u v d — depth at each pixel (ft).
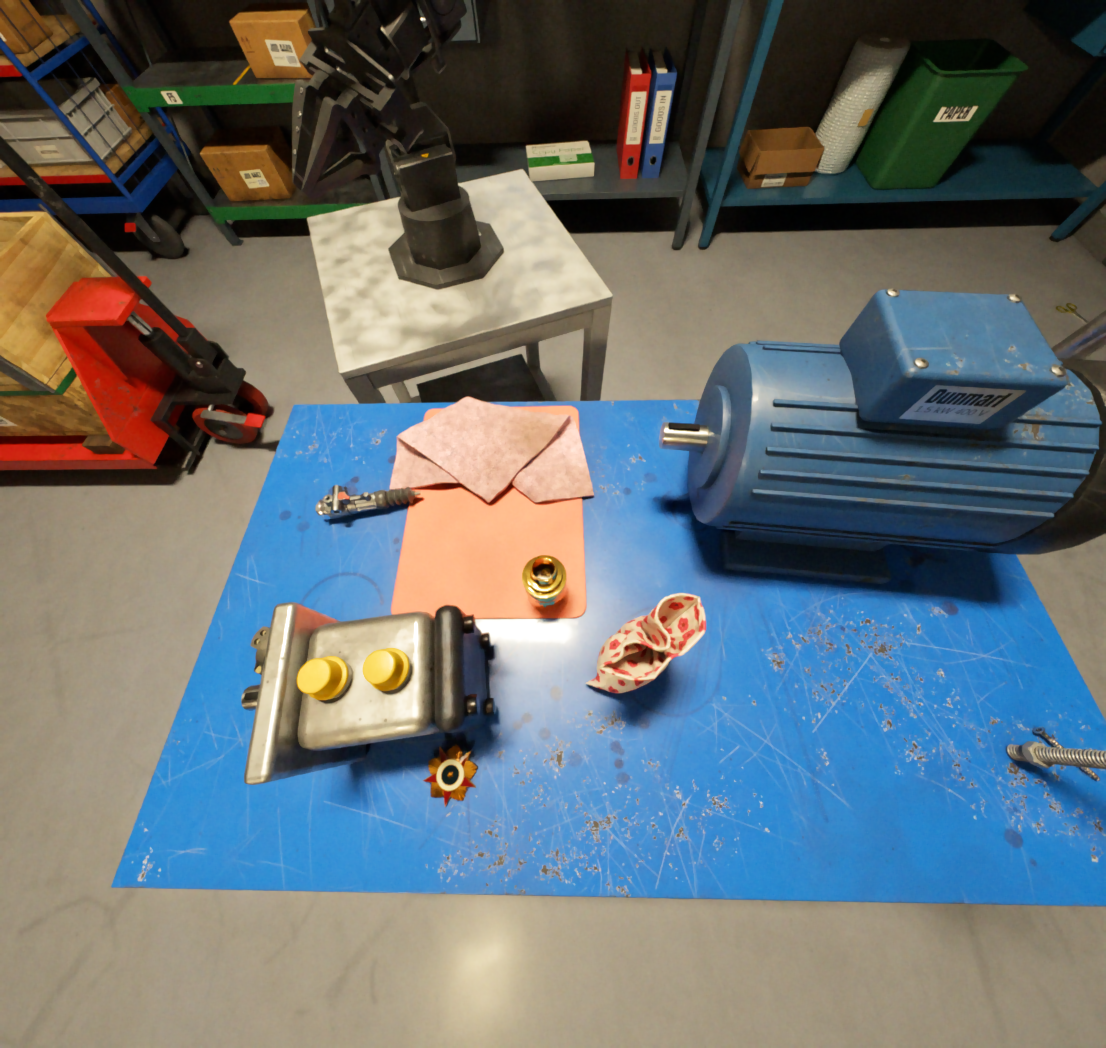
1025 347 0.745
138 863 1.010
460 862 0.995
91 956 2.804
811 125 6.265
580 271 2.278
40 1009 2.693
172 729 1.143
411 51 1.171
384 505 1.390
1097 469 0.849
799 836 1.000
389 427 1.608
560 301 2.168
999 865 0.966
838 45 5.517
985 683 1.142
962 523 0.950
